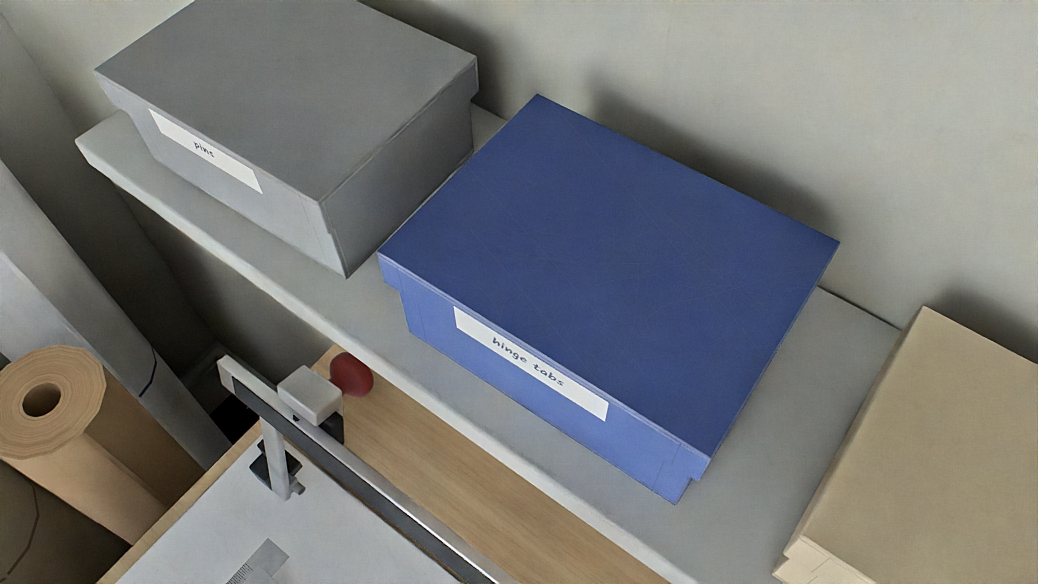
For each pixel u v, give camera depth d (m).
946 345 0.312
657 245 0.329
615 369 0.295
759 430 0.355
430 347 0.381
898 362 0.308
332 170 0.354
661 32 0.353
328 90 0.384
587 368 0.296
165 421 1.309
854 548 0.267
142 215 1.307
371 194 0.384
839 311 0.392
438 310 0.331
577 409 0.325
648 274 0.320
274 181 0.355
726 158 0.382
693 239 0.330
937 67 0.284
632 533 0.329
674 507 0.335
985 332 0.356
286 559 0.722
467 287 0.317
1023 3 0.251
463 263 0.324
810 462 0.346
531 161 0.356
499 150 0.360
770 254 0.326
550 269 0.322
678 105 0.378
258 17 0.417
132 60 0.398
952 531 0.270
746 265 0.323
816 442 0.352
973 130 0.292
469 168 0.354
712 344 0.301
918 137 0.309
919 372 0.305
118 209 1.315
